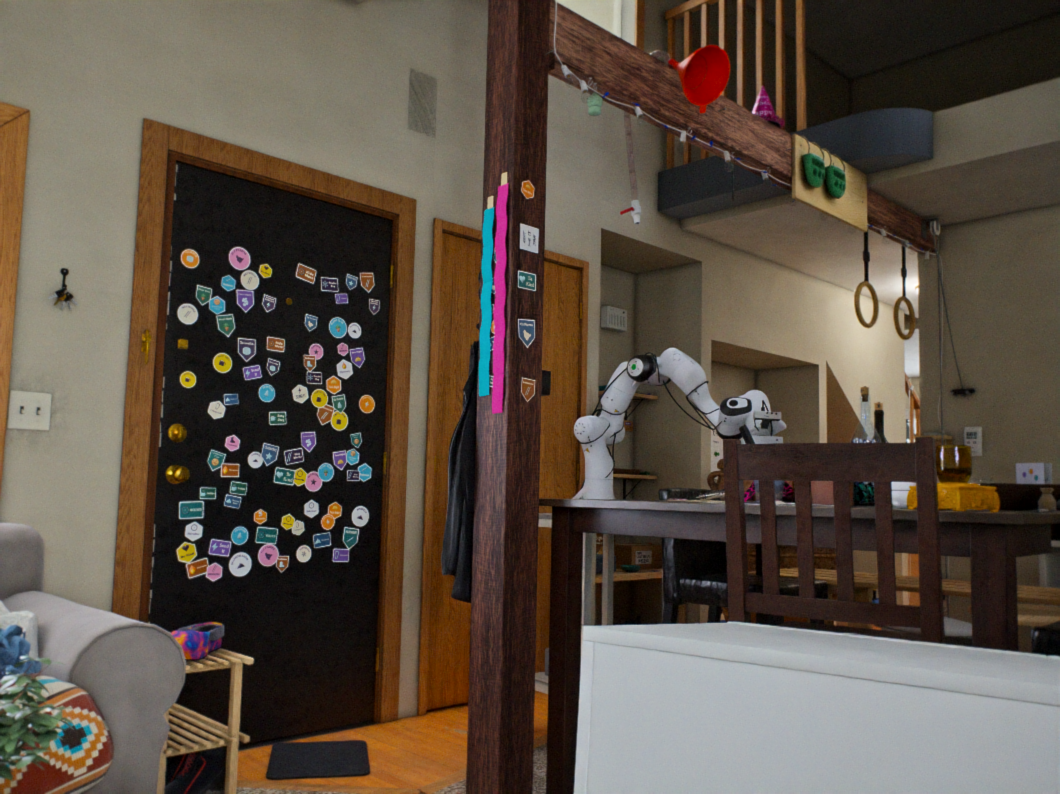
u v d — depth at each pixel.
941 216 4.824
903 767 0.750
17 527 2.456
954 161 4.078
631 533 2.536
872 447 1.730
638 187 4.903
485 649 2.605
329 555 3.451
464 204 4.017
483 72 4.138
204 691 3.084
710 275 5.346
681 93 3.343
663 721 0.897
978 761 0.715
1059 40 7.455
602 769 0.933
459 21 4.050
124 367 2.948
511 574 2.598
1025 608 2.772
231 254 3.231
